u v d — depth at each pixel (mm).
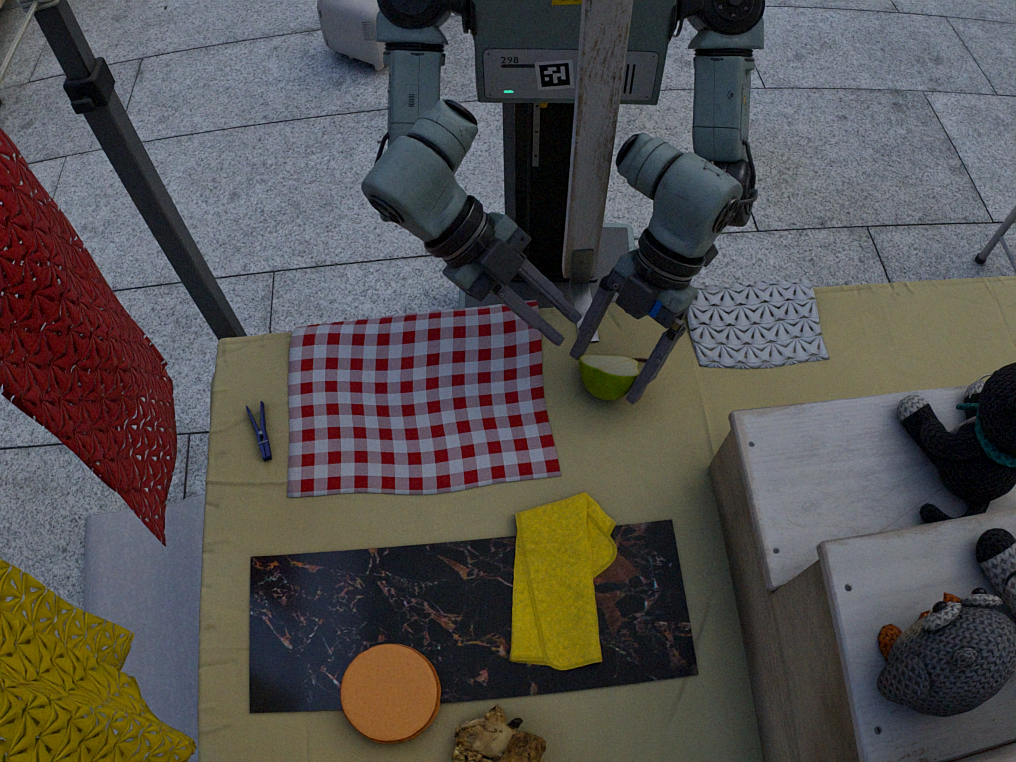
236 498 835
